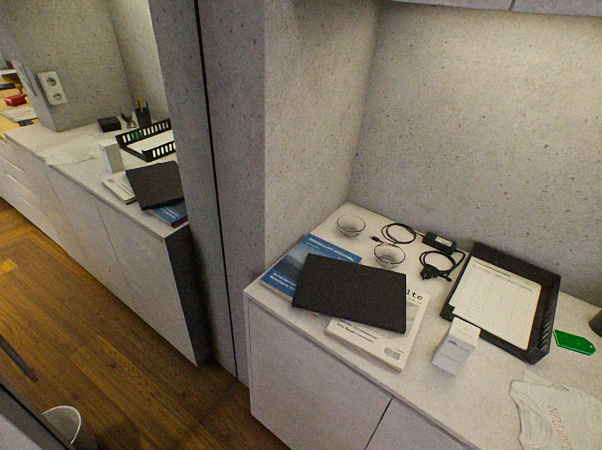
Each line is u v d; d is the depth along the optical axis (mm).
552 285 1075
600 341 953
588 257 1001
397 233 1286
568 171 927
